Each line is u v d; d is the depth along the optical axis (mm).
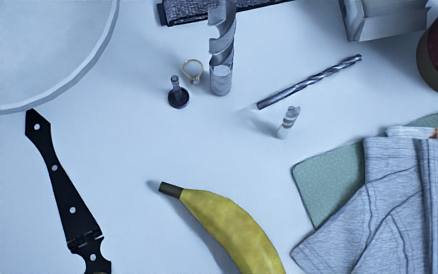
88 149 530
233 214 484
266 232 514
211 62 478
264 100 533
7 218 517
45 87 504
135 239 513
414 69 546
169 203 520
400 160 514
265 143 531
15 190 522
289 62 548
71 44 528
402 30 519
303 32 554
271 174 525
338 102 539
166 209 519
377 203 502
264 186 523
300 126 535
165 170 526
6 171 526
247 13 558
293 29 555
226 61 451
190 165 527
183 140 532
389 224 496
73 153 529
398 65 547
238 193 522
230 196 521
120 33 554
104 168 526
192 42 552
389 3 498
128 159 528
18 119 536
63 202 518
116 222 516
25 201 520
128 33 554
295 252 507
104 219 517
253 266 474
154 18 557
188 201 494
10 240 513
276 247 511
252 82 543
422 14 509
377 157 513
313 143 531
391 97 540
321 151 530
